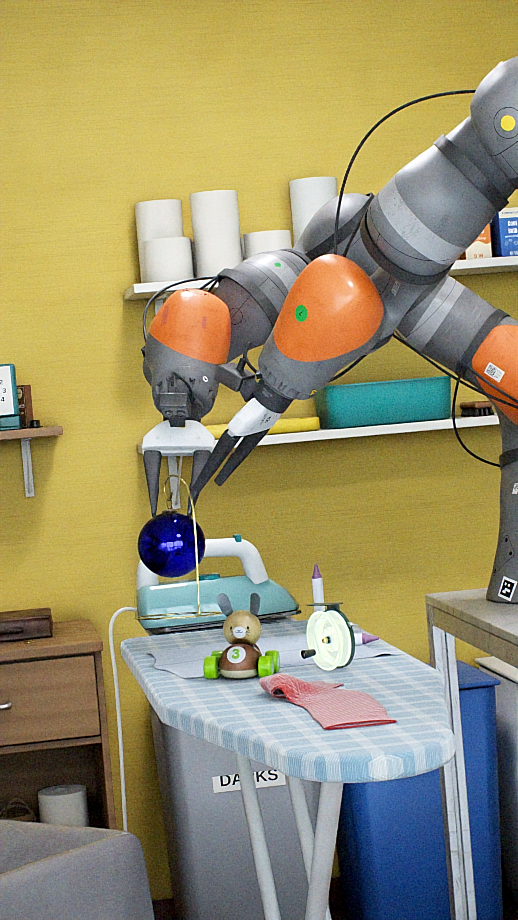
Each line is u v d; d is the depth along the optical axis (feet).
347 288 7.864
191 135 13.989
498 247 13.727
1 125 13.757
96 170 13.879
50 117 13.814
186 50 13.967
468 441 14.400
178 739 12.871
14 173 13.781
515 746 13.492
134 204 13.932
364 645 8.563
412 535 14.346
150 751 14.056
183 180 13.988
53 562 13.901
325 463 14.220
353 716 6.697
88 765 13.916
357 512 14.271
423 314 9.969
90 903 7.101
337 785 7.028
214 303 9.292
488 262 13.508
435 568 14.383
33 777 13.851
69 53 13.825
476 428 14.408
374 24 14.197
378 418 13.504
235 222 13.316
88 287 13.892
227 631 7.915
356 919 13.575
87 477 13.926
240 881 13.004
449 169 7.595
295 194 13.807
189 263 13.284
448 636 10.646
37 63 13.788
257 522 14.146
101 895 7.160
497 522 14.455
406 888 13.209
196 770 12.902
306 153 14.136
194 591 9.928
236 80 14.034
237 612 7.928
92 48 13.852
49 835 7.551
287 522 14.184
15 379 13.330
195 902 12.968
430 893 13.241
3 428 13.323
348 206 9.893
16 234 13.795
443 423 13.483
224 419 14.084
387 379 14.283
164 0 13.930
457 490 14.396
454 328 9.951
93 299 13.900
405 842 13.186
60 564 13.910
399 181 7.669
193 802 12.913
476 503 14.423
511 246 13.665
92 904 7.110
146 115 13.930
